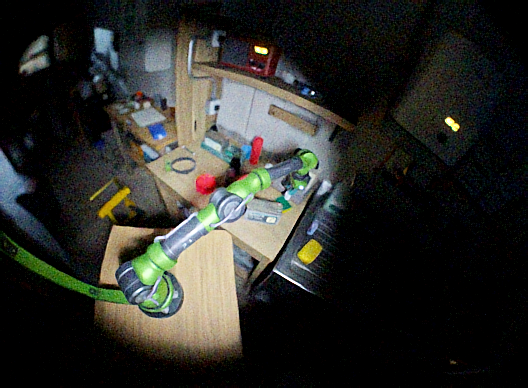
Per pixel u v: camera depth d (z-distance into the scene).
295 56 0.629
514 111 0.216
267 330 1.139
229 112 1.003
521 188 0.312
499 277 0.550
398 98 0.496
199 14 0.446
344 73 0.588
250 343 1.040
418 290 0.816
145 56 0.723
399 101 0.468
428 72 0.293
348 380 0.926
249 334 1.085
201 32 0.529
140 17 0.524
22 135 0.826
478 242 0.604
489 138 0.316
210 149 0.942
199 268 0.574
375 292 0.645
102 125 1.675
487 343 0.391
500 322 0.454
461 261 0.734
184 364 0.347
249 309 1.219
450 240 0.654
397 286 1.019
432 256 0.841
